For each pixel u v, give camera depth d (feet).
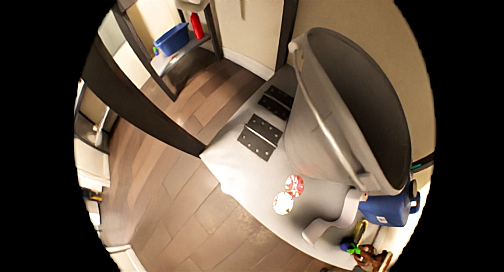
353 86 0.636
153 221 1.194
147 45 2.382
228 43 2.200
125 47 1.109
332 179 0.449
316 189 0.886
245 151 1.038
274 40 1.441
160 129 0.493
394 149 0.266
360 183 0.180
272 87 1.285
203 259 1.055
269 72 2.045
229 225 1.350
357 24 0.443
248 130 1.090
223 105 2.089
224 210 1.438
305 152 0.548
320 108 0.303
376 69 0.376
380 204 0.385
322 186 0.891
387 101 0.356
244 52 2.126
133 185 1.409
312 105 0.276
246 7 1.174
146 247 0.824
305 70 0.363
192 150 0.895
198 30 1.784
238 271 1.002
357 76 0.556
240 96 2.156
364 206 0.593
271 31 1.336
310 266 0.951
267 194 0.896
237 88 2.235
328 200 0.833
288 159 1.003
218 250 1.165
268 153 1.011
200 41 1.944
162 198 1.421
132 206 1.188
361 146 0.166
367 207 0.547
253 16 1.270
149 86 2.586
